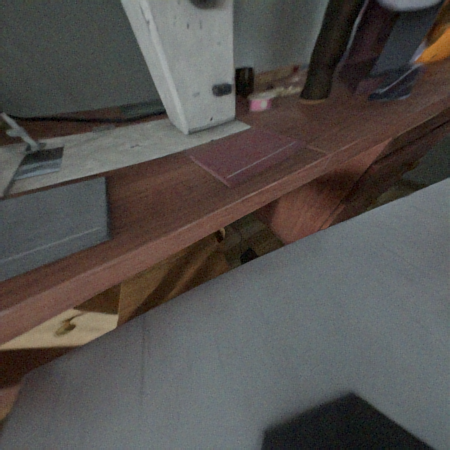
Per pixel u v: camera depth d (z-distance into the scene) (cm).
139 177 18.6
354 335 16.4
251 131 24.9
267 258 22.4
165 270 42.7
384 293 18.8
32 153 24.3
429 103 24.4
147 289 39.8
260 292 19.4
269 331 16.9
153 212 14.1
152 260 13.2
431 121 48.5
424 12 26.3
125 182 18.0
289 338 16.5
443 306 17.8
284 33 56.9
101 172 20.2
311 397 14.1
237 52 52.3
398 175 62.2
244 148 21.1
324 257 22.0
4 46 33.6
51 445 14.0
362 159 42.4
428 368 15.0
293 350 15.9
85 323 46.7
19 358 19.9
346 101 30.0
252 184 15.9
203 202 14.6
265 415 13.6
